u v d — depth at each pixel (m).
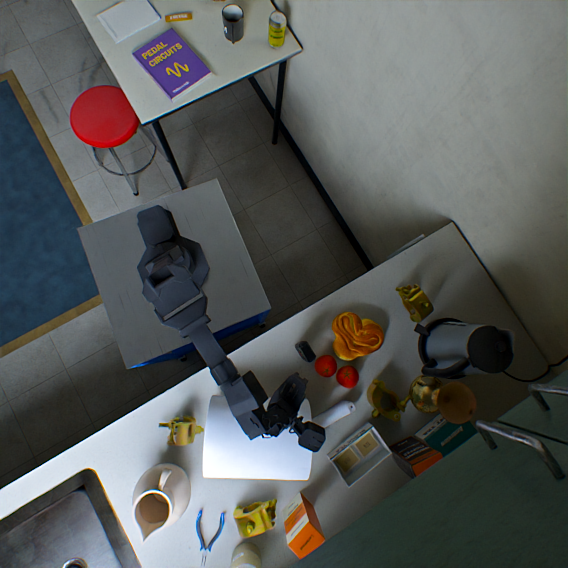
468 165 1.040
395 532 0.449
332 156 1.776
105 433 1.024
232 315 1.141
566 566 0.300
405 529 0.444
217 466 0.864
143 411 1.041
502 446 0.489
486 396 1.113
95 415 1.869
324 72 1.463
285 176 2.173
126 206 2.076
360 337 1.071
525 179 0.900
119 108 1.679
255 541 1.000
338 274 2.088
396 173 1.372
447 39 0.897
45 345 1.914
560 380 0.559
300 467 0.873
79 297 1.965
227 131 2.200
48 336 1.923
